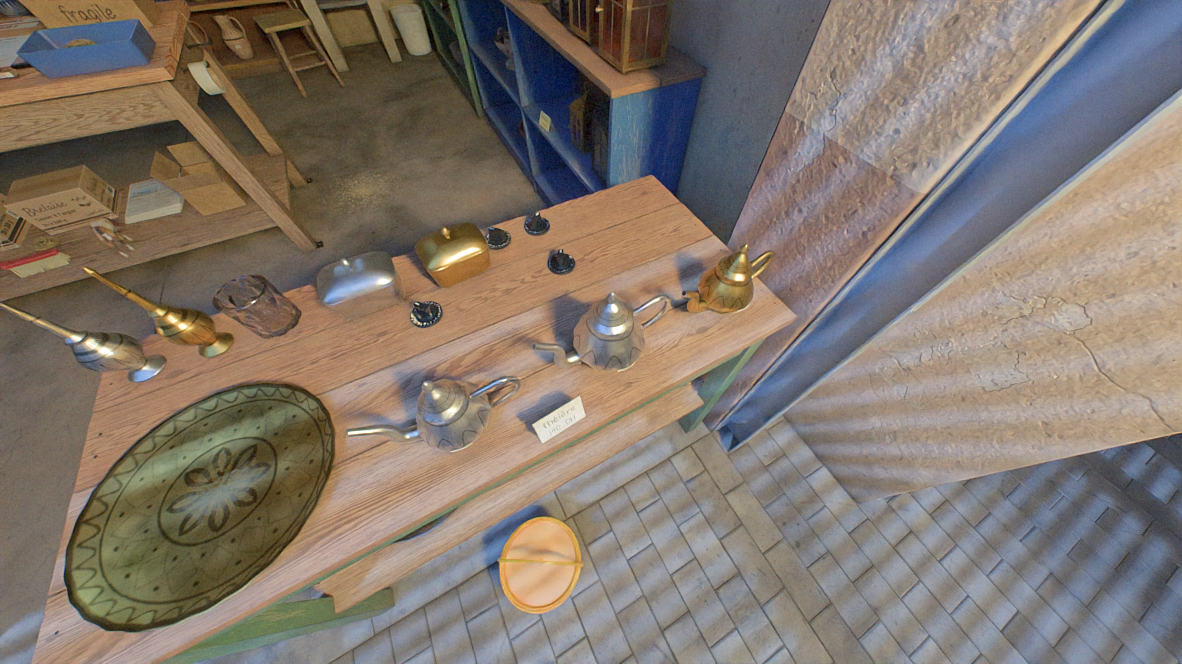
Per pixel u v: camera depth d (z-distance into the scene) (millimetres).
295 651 1010
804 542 1191
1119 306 570
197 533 502
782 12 842
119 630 434
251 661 997
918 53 441
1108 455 1377
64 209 1579
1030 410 723
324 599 814
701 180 1314
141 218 1672
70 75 1119
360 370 652
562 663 1010
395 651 1017
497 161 2358
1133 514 1264
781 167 668
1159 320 542
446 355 674
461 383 557
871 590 1123
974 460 856
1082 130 401
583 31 1183
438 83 2954
